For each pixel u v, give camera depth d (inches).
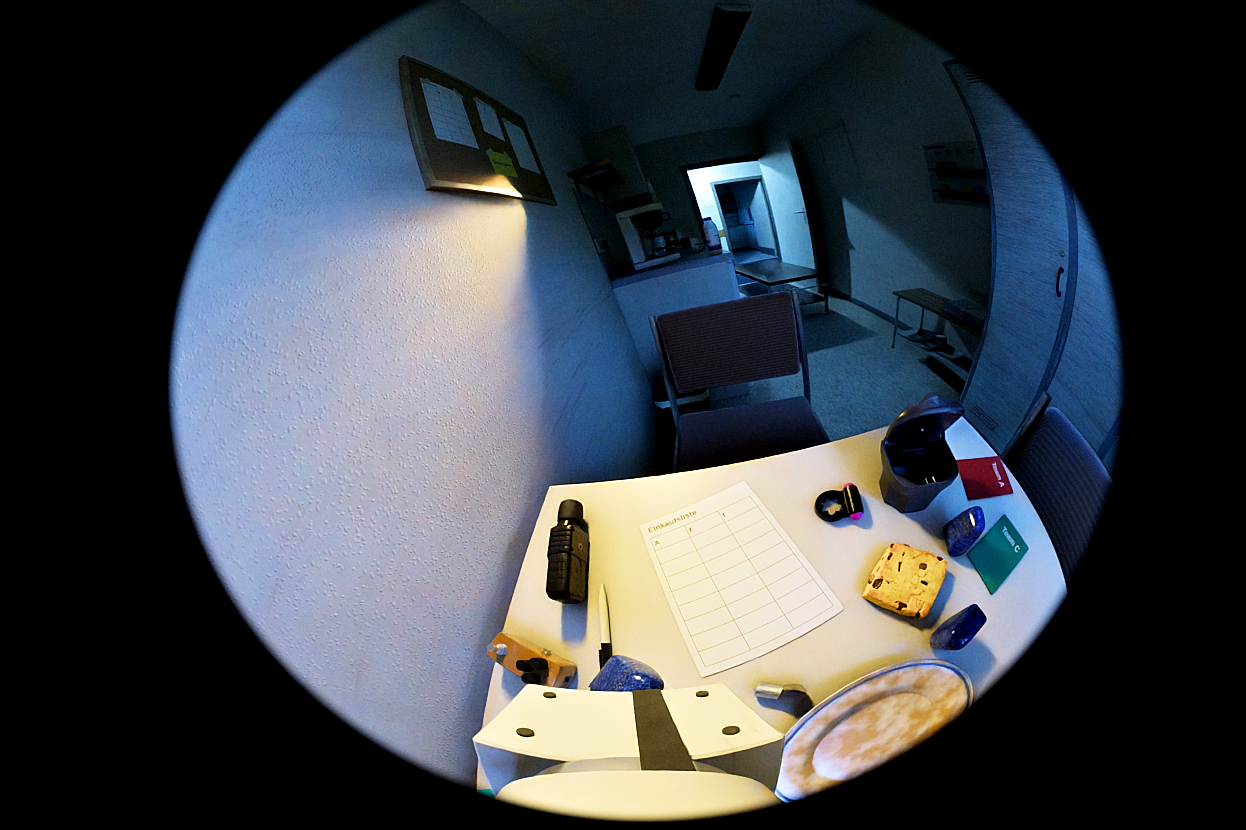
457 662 5.46
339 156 3.78
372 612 3.92
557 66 28.72
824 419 48.65
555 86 37.80
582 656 6.85
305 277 4.48
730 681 4.96
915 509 7.58
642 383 56.36
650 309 52.29
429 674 3.84
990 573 2.99
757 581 8.34
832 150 56.27
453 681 4.44
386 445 7.89
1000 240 13.01
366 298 7.62
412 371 9.97
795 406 29.93
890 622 4.47
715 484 13.37
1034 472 4.03
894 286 62.46
